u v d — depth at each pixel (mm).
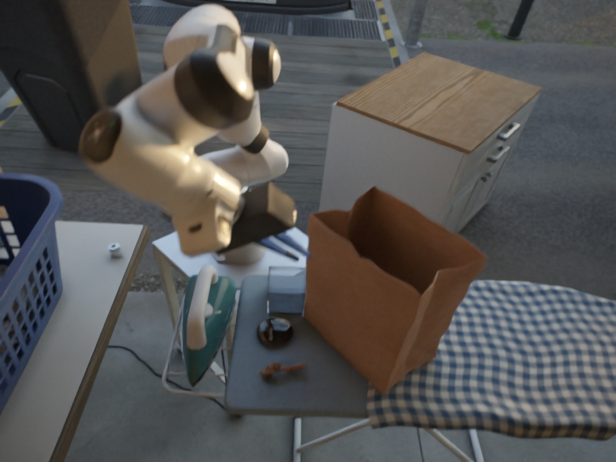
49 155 2951
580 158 3282
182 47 728
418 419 946
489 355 1064
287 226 659
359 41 4579
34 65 2465
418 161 2034
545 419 960
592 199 2948
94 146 520
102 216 2578
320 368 1014
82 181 2786
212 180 592
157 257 1507
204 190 585
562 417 966
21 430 873
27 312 919
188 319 956
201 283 1007
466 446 1777
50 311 1041
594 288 2405
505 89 2271
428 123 2002
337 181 2393
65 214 2572
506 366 1045
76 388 936
